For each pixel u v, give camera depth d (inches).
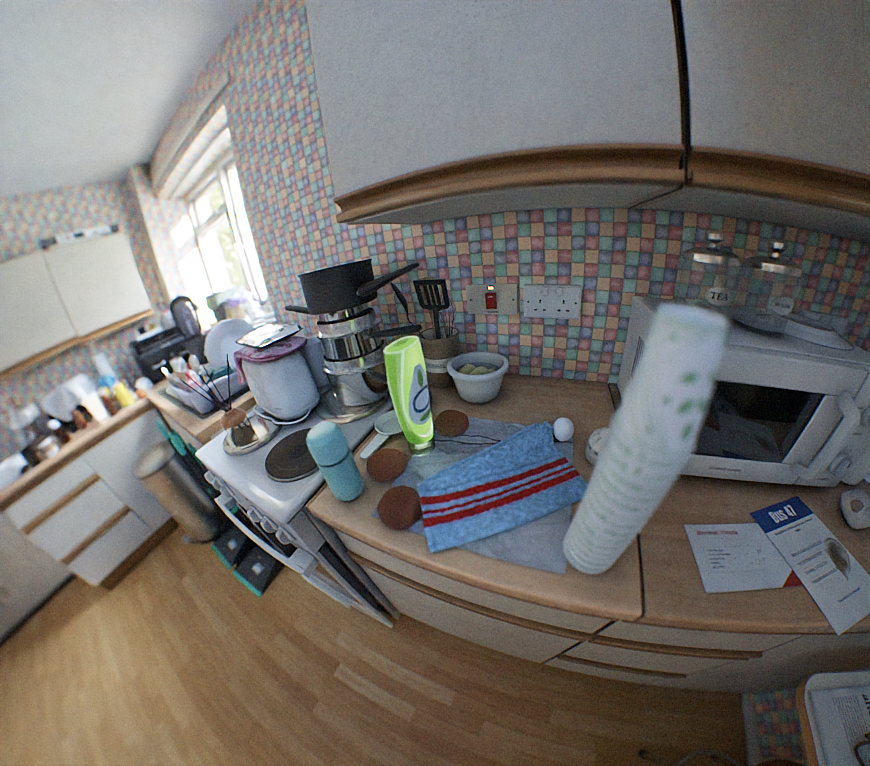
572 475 16.54
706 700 14.88
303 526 18.02
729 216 13.36
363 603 26.21
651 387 6.48
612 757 13.82
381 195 15.29
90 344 41.76
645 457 7.01
